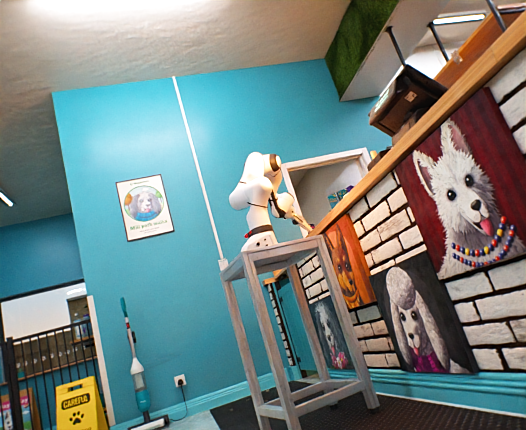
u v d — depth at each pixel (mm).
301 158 4708
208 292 4025
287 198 2736
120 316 3802
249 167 2269
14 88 4174
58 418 3164
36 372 6530
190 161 4432
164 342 3803
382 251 1865
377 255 1916
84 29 3749
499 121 1104
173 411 3620
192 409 3650
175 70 4629
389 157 1592
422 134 1388
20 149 5164
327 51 5124
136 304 3862
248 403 3267
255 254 1867
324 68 5188
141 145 4382
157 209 4184
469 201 1263
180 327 3872
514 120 1085
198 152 4484
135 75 4514
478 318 1371
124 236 4042
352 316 2329
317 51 5065
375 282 1937
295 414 1677
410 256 1666
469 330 1424
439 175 1365
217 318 3963
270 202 2678
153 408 3613
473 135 1193
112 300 3833
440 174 1360
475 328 1394
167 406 3639
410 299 1687
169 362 3757
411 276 1645
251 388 2027
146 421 3456
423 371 1709
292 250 1938
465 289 1399
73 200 4058
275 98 4901
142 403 3469
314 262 2722
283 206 2710
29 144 5122
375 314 2059
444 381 1594
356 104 5104
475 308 1378
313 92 5036
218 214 4301
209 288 4039
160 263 4026
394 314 1834
